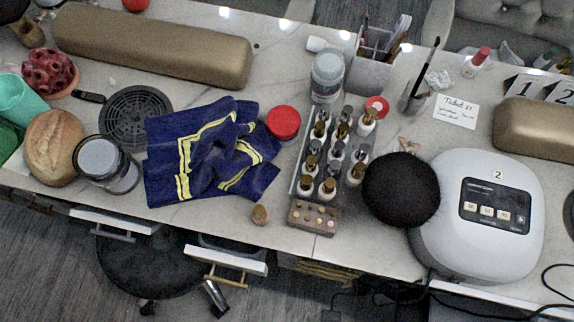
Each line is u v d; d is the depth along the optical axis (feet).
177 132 2.556
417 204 1.946
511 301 2.231
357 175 2.041
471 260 2.038
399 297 3.423
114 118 2.608
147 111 2.627
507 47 3.805
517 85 2.605
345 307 4.643
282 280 4.737
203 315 4.600
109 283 4.708
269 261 4.809
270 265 4.794
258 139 2.498
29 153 2.269
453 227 2.050
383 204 1.962
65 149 2.303
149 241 3.380
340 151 2.244
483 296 2.238
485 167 2.156
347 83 2.593
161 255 3.341
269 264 4.798
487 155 2.212
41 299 4.642
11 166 2.497
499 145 2.518
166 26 2.620
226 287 4.705
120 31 2.596
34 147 2.267
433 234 2.105
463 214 2.064
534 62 3.866
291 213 2.295
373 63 2.322
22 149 2.536
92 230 2.653
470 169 2.151
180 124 2.577
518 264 2.020
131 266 3.307
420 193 1.960
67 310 4.605
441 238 2.076
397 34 2.239
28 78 2.532
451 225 2.056
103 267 3.383
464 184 2.118
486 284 2.198
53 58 2.536
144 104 2.644
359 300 4.670
